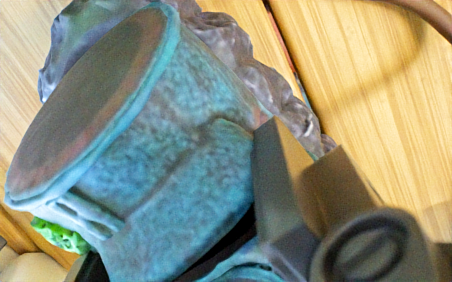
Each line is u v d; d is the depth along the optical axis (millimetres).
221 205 75
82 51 119
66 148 80
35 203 80
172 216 78
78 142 78
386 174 165
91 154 74
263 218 57
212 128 83
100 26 114
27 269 162
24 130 155
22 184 87
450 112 153
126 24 102
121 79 81
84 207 79
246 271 91
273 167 64
